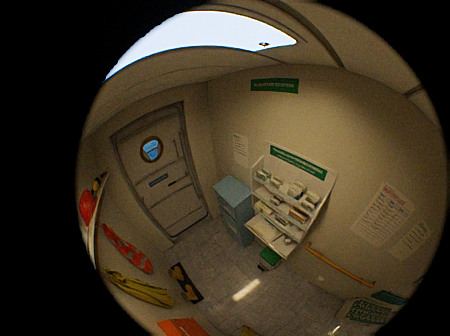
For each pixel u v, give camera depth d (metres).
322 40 0.135
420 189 0.205
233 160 1.262
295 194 0.742
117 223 0.534
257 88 0.658
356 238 0.617
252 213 1.410
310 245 0.997
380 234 0.462
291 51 0.259
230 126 1.044
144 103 0.585
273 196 0.975
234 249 1.749
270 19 0.072
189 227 1.922
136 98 0.405
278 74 0.517
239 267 1.526
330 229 0.764
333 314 0.787
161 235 1.349
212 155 1.555
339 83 0.349
